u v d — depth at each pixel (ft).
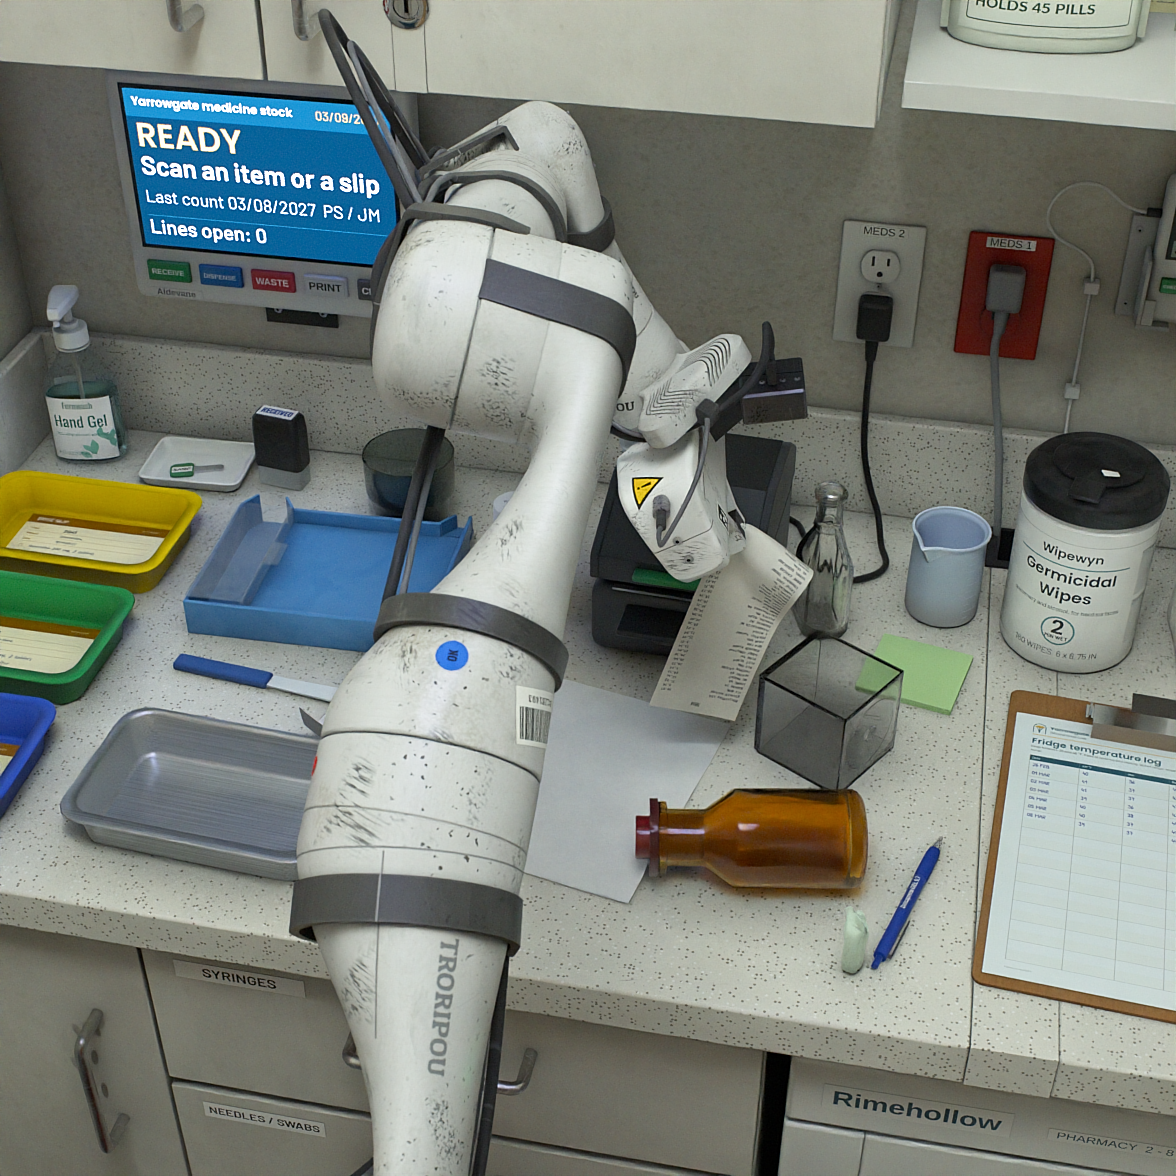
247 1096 4.495
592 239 3.470
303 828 2.287
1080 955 3.918
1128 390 4.989
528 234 2.541
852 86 3.541
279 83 4.754
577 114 4.839
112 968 4.284
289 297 5.140
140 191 5.027
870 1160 4.133
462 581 2.358
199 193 4.993
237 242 5.062
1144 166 4.603
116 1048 4.478
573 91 3.667
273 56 3.755
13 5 3.806
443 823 2.208
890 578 5.079
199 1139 4.644
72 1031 4.474
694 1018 3.851
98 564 4.928
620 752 4.472
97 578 4.988
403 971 2.151
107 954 4.255
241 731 4.363
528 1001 3.930
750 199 4.883
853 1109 4.034
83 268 5.460
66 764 4.433
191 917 4.020
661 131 4.819
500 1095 4.266
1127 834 4.225
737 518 3.999
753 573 4.072
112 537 5.210
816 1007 3.815
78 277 5.484
